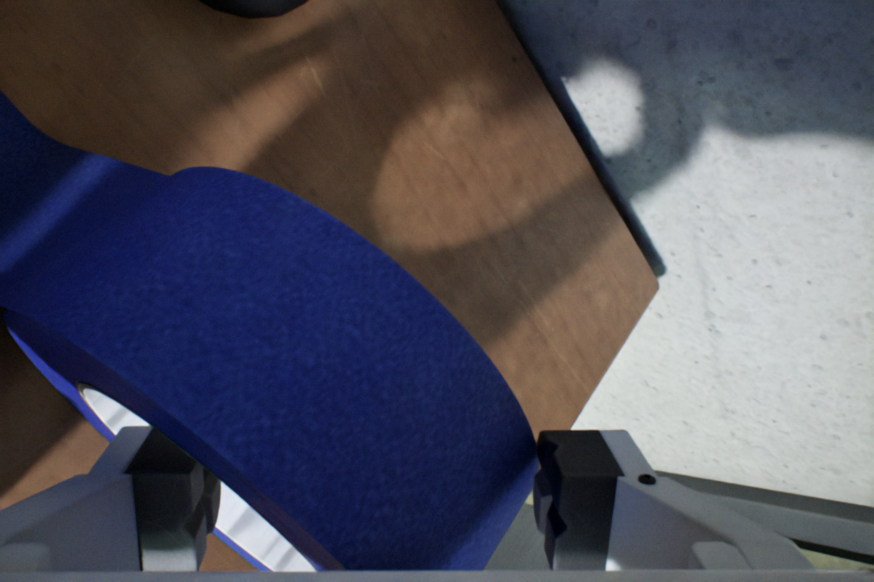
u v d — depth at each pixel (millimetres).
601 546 111
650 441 413
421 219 226
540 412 252
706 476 403
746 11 219
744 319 305
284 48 201
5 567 82
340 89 211
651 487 104
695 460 399
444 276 230
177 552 108
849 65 212
